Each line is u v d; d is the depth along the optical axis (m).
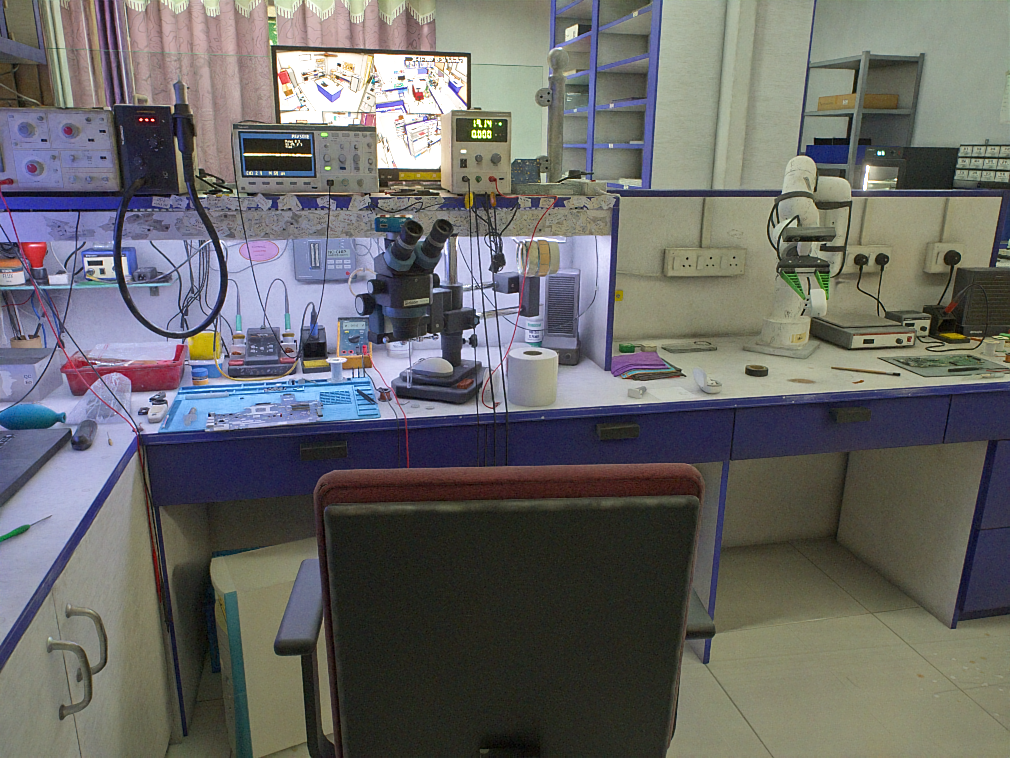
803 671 2.083
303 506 2.337
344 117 2.001
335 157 1.789
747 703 1.960
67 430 1.537
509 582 0.834
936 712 1.938
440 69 2.020
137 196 1.731
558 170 2.231
